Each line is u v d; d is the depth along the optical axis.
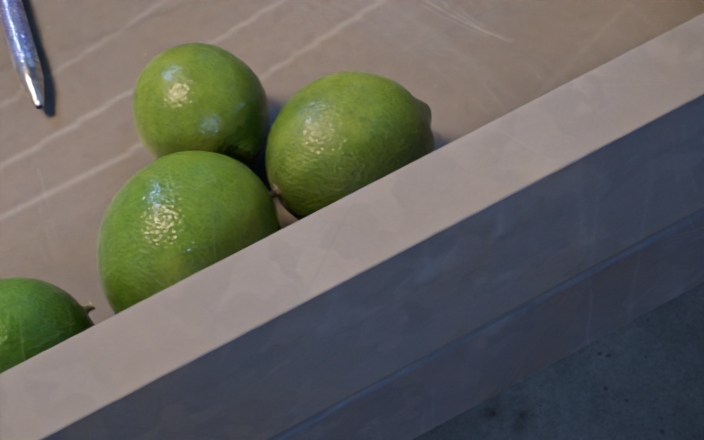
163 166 0.650
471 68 0.724
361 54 0.732
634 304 0.715
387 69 0.727
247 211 0.644
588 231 0.656
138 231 0.638
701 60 0.631
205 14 0.748
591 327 0.712
